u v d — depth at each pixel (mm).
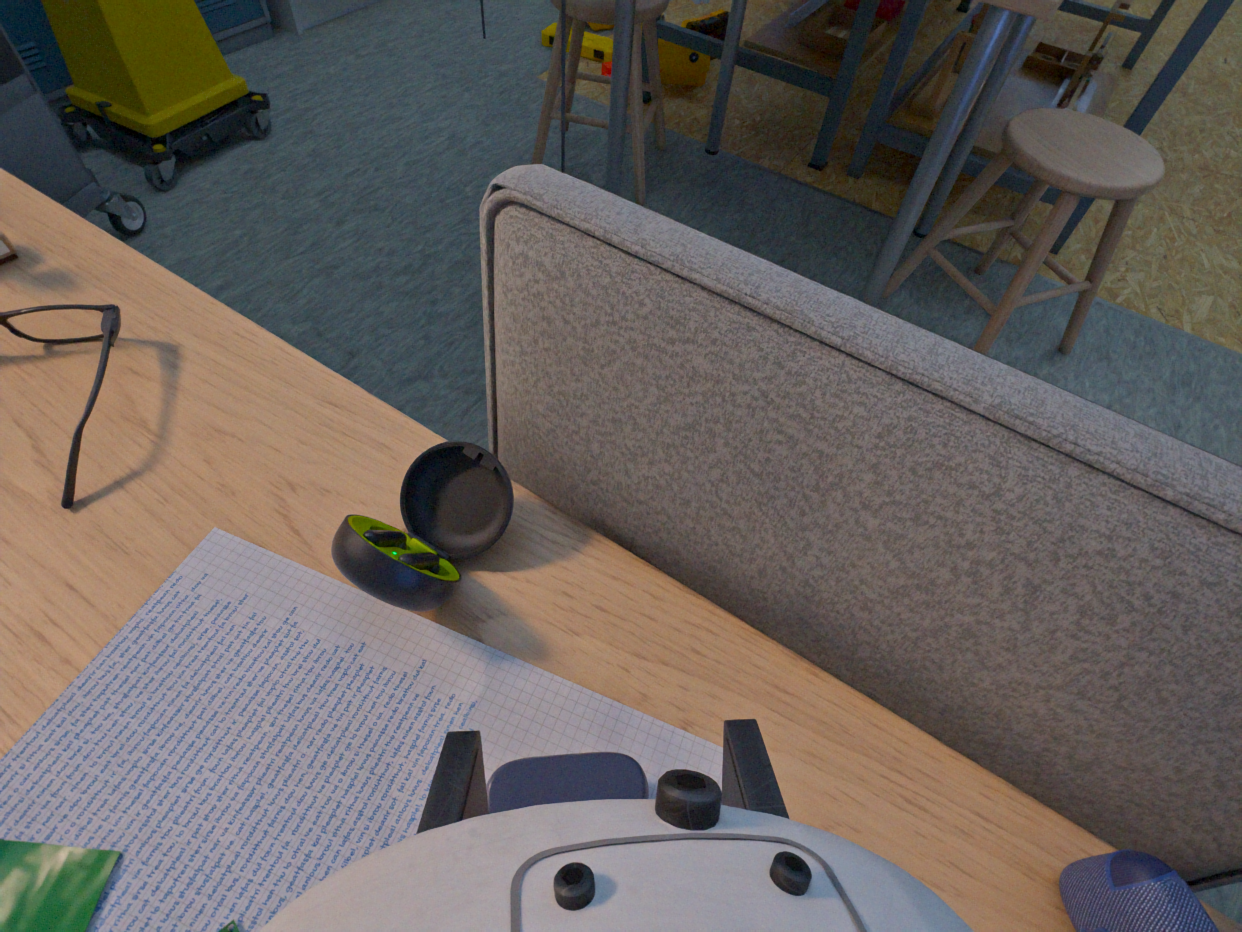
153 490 358
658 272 269
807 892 50
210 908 252
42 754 279
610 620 333
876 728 310
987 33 1022
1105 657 244
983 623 270
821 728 308
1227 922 273
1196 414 1509
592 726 301
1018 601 252
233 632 315
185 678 301
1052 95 2041
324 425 393
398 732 294
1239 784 252
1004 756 319
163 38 1625
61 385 397
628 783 256
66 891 250
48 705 291
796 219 1861
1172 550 215
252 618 320
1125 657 240
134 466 367
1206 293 1789
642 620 334
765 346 257
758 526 310
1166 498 213
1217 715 237
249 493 362
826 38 1892
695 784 57
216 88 1768
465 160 1921
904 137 1864
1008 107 1970
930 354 235
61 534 339
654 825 55
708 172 1975
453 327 1507
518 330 326
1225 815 265
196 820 269
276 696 299
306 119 1993
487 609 332
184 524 348
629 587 344
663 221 272
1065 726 280
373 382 1392
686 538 348
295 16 2280
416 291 1571
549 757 260
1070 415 222
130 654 306
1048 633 253
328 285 1561
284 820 271
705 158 2021
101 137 1778
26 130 1310
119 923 247
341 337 1463
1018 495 231
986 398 227
